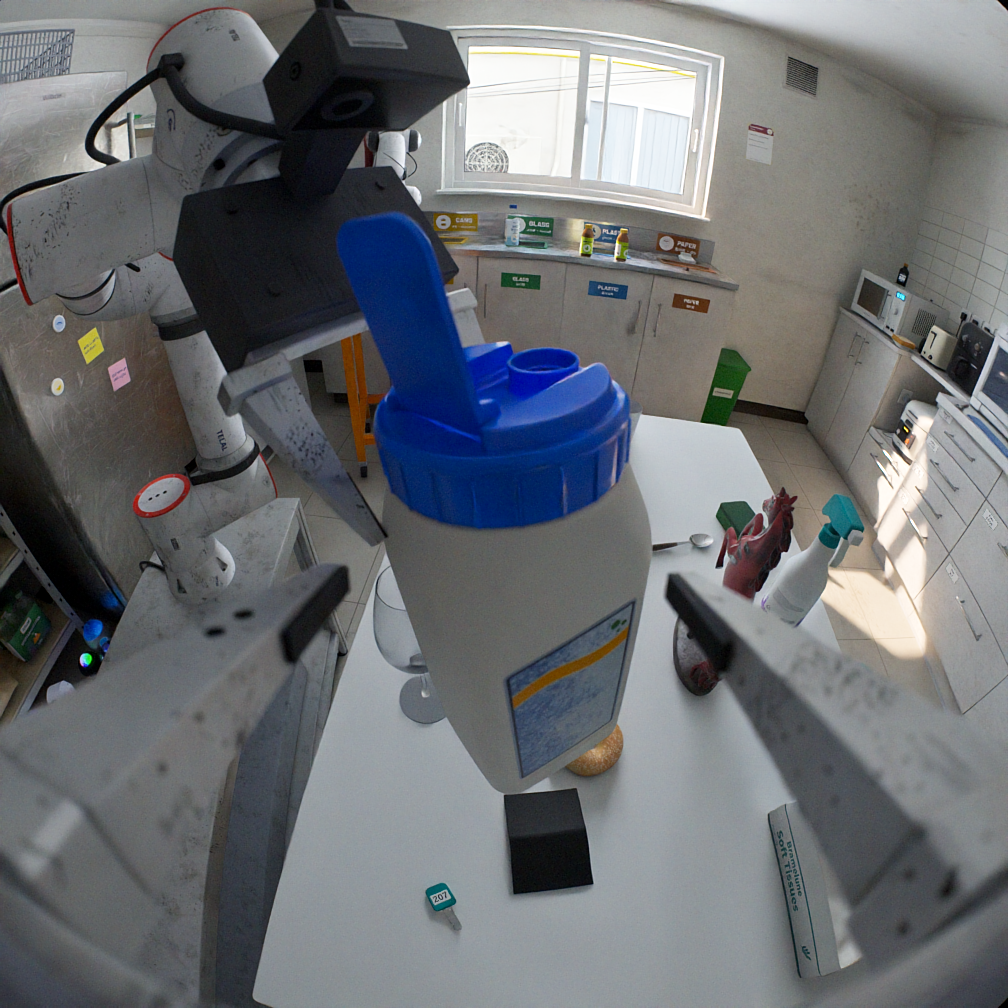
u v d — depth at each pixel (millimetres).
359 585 1613
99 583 1147
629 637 225
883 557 1743
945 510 1297
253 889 651
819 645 62
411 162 2035
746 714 62
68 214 169
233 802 791
